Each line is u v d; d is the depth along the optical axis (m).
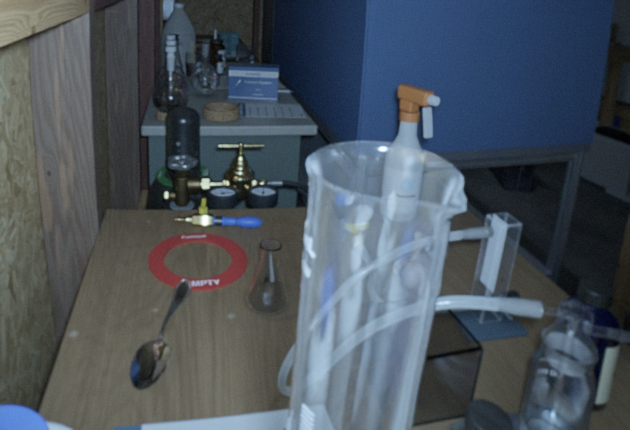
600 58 1.411
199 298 0.540
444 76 1.366
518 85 1.396
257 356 0.447
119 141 1.296
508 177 2.749
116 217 0.729
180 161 0.899
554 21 1.373
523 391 0.392
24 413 0.149
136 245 0.651
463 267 0.593
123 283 0.562
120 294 0.540
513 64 1.382
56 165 0.667
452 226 0.704
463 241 0.659
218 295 0.547
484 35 1.357
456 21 1.342
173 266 0.604
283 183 0.924
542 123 1.427
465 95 1.383
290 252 0.644
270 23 2.992
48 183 0.670
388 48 1.336
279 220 0.736
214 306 0.526
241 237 0.683
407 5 1.320
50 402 0.378
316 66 1.837
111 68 1.262
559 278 1.852
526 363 0.423
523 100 1.406
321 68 1.768
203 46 2.729
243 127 1.328
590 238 2.156
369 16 1.315
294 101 1.604
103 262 0.604
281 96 1.669
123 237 0.671
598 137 2.712
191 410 0.379
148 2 1.843
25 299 0.589
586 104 1.433
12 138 0.573
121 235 0.676
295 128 1.340
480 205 2.567
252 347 0.460
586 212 2.423
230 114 1.366
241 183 0.891
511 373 0.412
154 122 1.340
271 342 0.467
